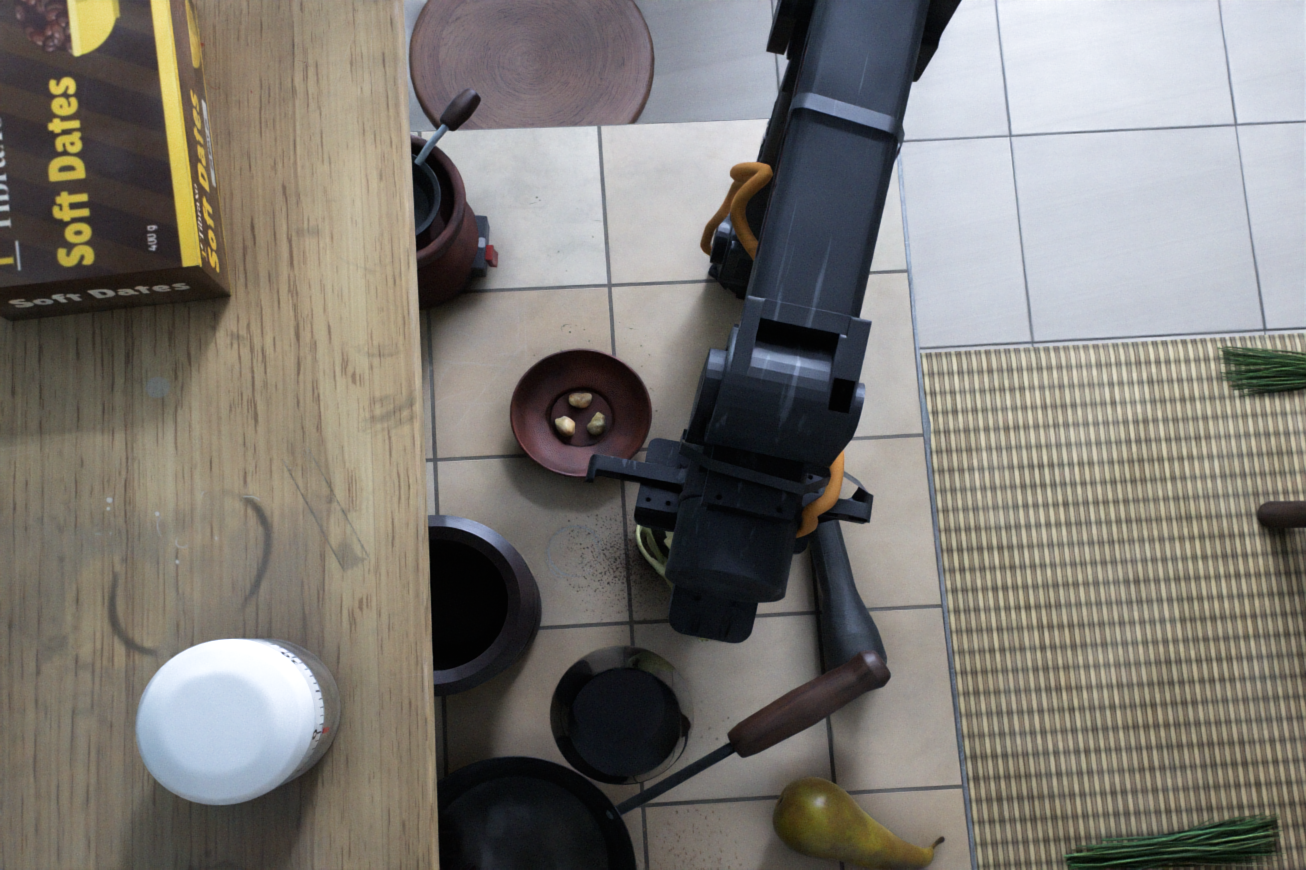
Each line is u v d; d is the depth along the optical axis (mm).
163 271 480
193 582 504
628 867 924
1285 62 1869
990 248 1805
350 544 509
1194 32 1871
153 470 511
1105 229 1817
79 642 499
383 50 543
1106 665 1712
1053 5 1868
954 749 980
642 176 1044
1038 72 1851
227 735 436
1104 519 1744
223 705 437
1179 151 1841
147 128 487
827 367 561
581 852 954
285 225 529
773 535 609
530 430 990
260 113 537
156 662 499
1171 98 1853
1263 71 1866
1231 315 1805
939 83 1842
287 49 542
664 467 739
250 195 531
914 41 592
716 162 1049
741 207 649
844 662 945
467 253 984
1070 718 1698
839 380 605
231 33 542
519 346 1016
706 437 576
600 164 1044
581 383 1003
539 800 958
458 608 904
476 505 994
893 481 1012
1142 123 1845
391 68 542
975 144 1830
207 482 511
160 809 490
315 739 455
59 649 498
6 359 515
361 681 501
